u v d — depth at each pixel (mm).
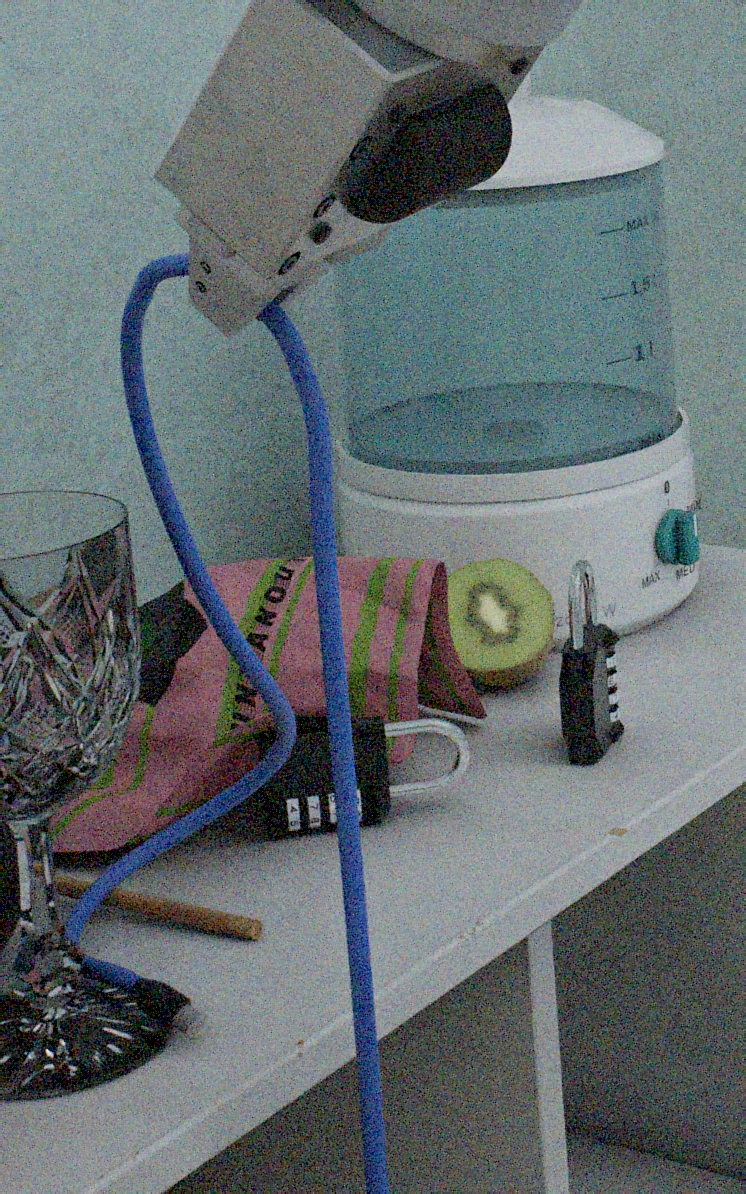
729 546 1681
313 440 737
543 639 1097
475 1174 982
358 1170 1015
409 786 970
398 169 679
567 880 921
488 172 712
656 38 1577
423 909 891
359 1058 771
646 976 1352
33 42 1136
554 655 1147
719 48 1642
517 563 1124
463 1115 980
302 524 1309
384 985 836
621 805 973
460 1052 975
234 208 677
